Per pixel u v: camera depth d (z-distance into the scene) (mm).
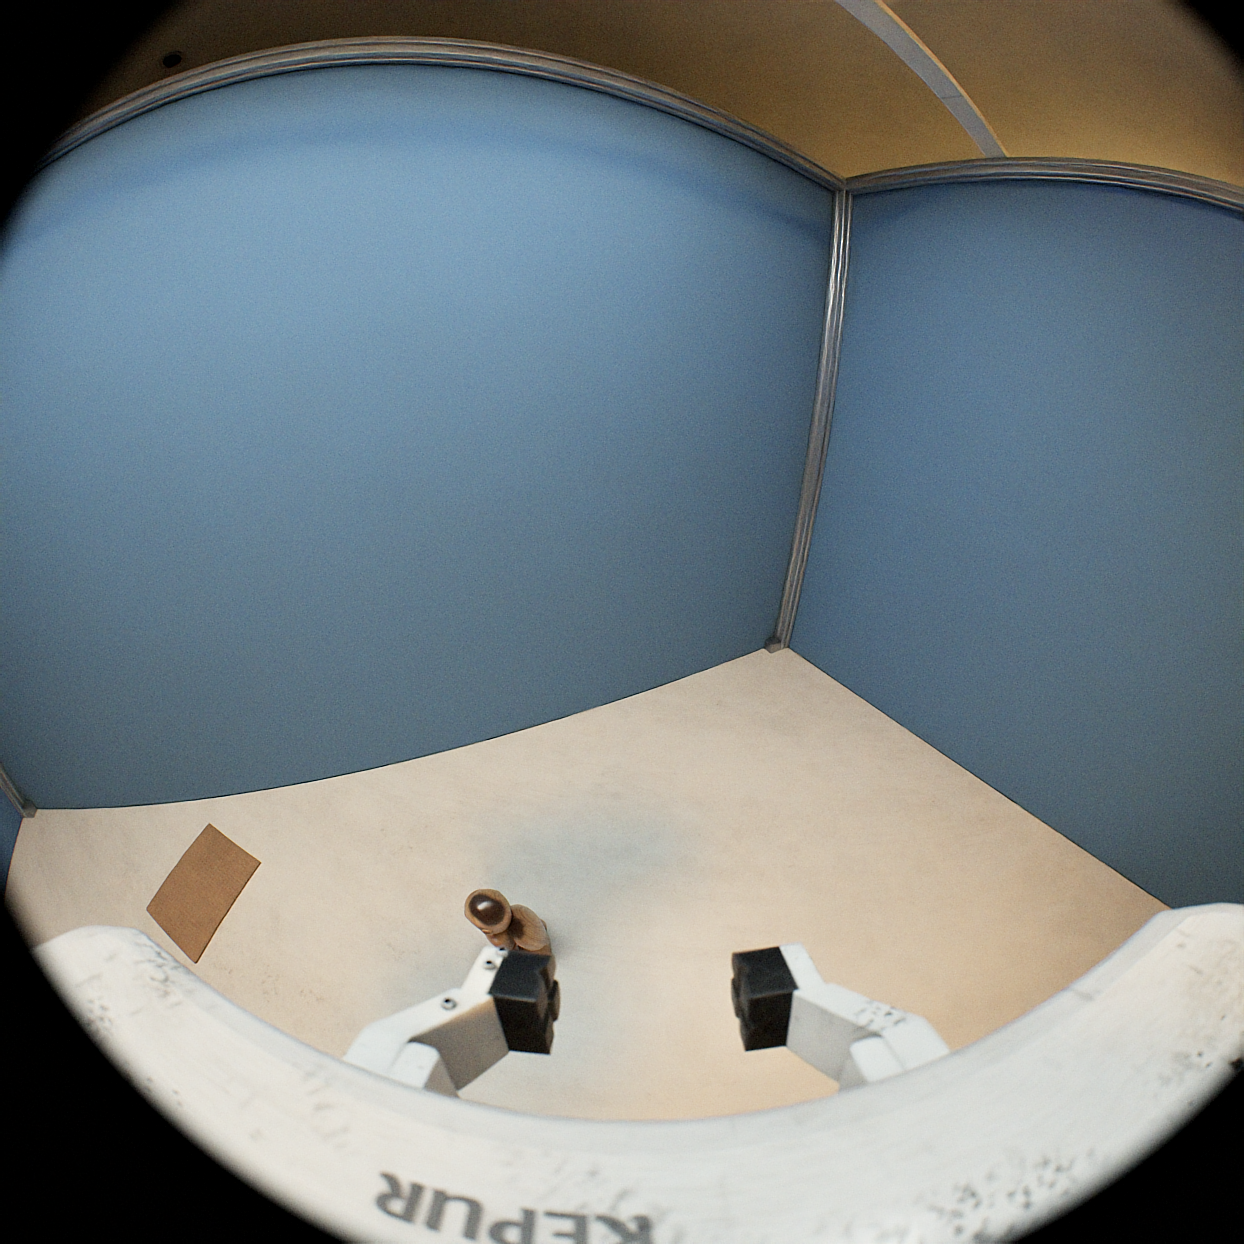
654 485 694
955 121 702
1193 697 321
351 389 401
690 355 638
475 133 339
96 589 230
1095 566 459
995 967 318
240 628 394
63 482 164
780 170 575
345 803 496
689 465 717
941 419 639
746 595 923
